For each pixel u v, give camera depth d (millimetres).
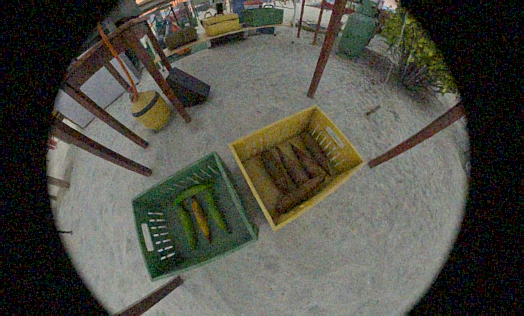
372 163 541
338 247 432
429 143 610
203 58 1129
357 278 361
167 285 309
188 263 341
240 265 428
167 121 733
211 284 392
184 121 736
